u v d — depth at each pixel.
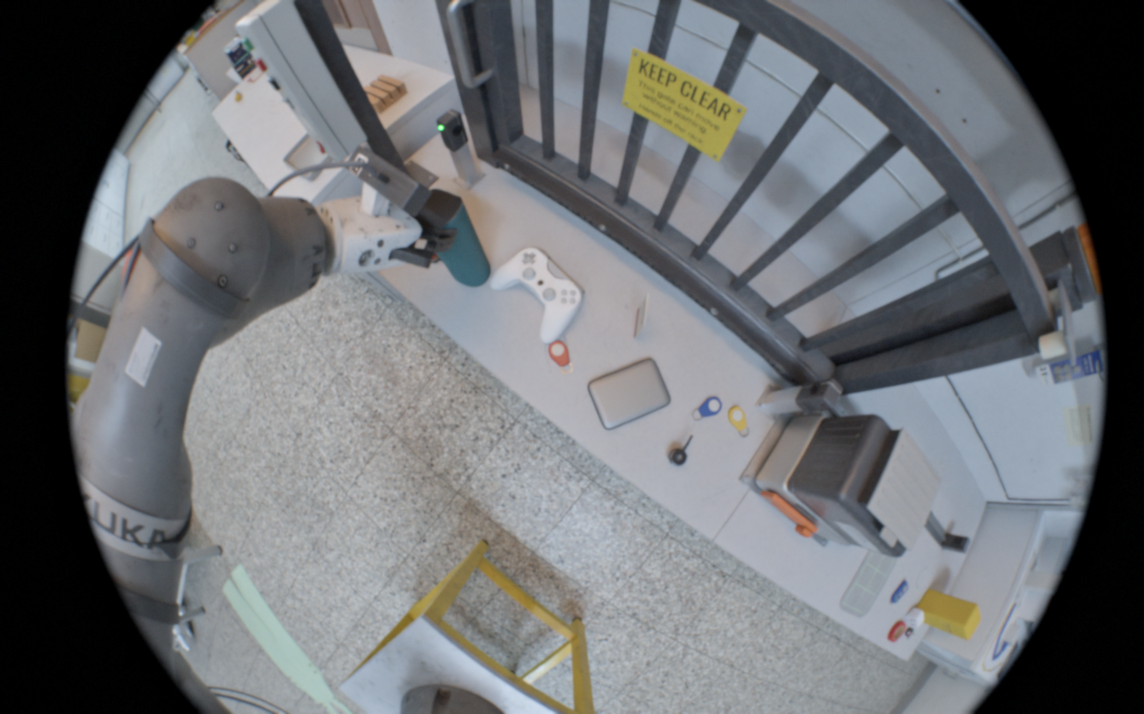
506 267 0.568
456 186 0.632
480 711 0.433
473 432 1.089
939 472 0.590
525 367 0.580
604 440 0.567
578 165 0.511
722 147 0.317
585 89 0.357
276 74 0.212
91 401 0.056
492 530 1.040
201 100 1.397
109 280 0.886
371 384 1.092
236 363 1.061
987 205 0.132
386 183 0.287
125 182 1.106
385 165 0.288
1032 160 0.122
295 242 0.221
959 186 0.146
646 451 0.567
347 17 0.487
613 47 0.477
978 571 0.480
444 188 0.630
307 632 0.890
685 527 1.073
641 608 1.017
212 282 0.133
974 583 0.467
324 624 0.911
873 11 0.167
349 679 0.446
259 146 0.544
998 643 0.261
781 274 0.638
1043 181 0.122
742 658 0.986
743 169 0.561
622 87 0.558
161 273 0.096
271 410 1.045
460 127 0.492
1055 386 0.239
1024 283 0.134
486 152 0.598
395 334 1.126
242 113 0.571
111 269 0.081
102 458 0.058
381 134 0.459
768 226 0.637
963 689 0.524
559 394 0.575
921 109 0.134
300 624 0.894
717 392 0.590
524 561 1.028
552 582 1.020
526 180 0.576
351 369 1.096
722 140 0.309
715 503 0.558
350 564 0.976
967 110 0.171
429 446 1.072
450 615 0.974
